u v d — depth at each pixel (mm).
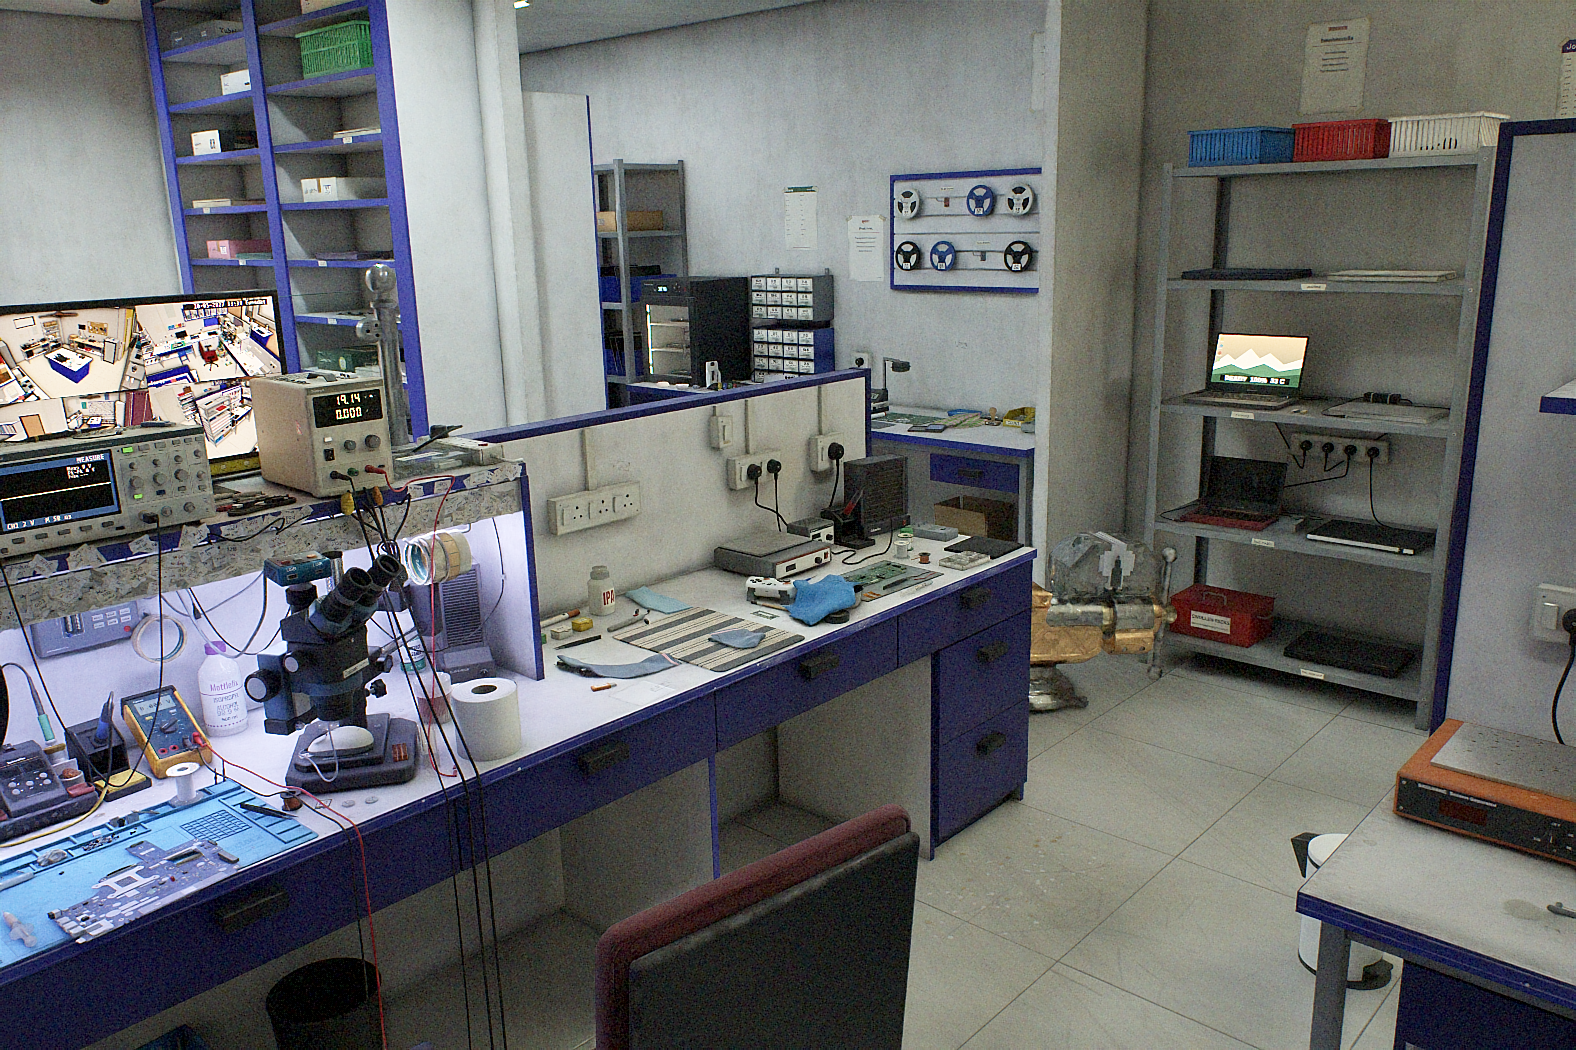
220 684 2222
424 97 3845
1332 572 4497
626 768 2324
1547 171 1780
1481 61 3853
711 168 6205
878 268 5619
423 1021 2629
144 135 5685
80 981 1637
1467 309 3593
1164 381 4788
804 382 3427
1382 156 3811
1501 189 1821
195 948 1748
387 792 2009
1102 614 4202
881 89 5408
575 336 4322
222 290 5209
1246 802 3489
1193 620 4466
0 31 5209
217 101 4583
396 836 1969
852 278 5733
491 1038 2160
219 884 1754
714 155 6173
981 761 3298
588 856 2900
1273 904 2979
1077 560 4123
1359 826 1736
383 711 2344
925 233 5394
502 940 2918
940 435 4933
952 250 5262
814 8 5565
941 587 3018
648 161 6507
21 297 5416
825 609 2775
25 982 1586
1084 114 4310
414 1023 2623
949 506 5389
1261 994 2642
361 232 4641
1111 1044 2499
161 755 2074
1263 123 4338
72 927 1619
